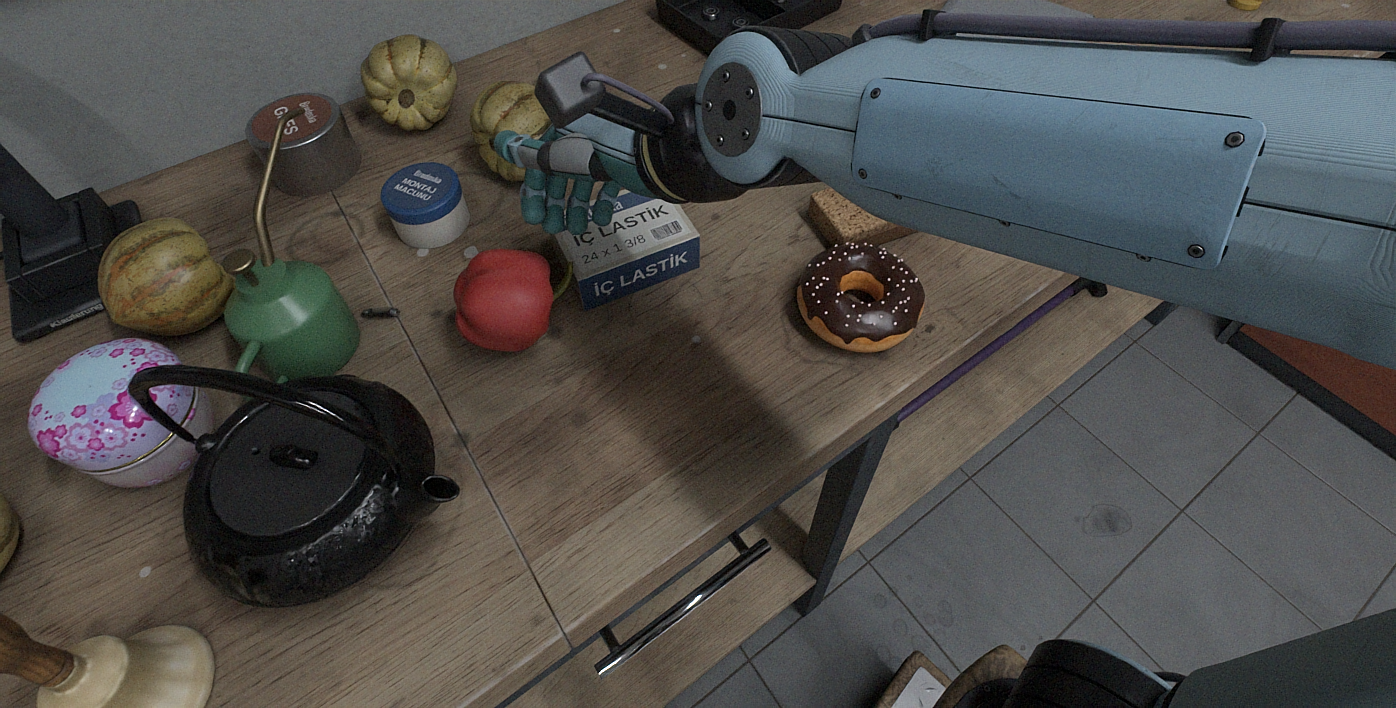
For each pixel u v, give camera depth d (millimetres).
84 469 459
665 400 540
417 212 611
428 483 443
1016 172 228
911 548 1356
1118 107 205
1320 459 1460
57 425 441
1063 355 1392
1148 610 1279
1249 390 1567
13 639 325
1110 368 1609
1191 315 1701
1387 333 173
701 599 547
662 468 504
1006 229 244
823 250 637
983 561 1339
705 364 560
